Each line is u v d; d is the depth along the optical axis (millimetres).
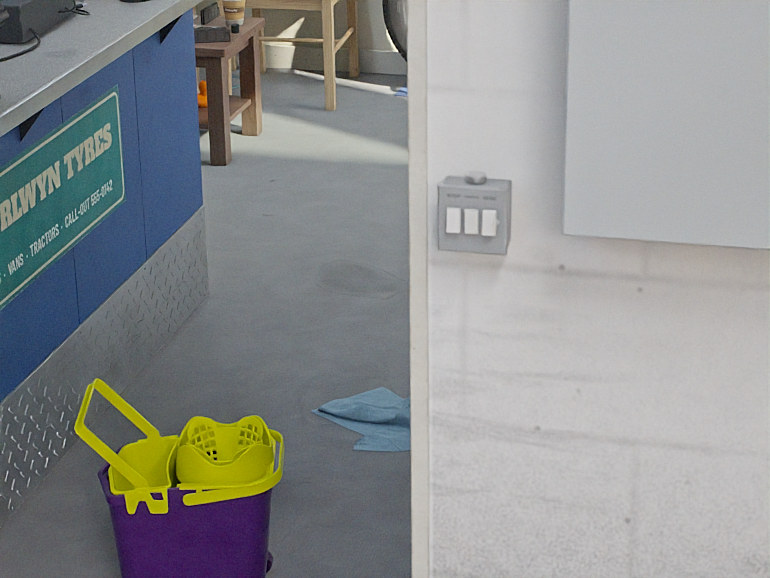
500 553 2415
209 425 3643
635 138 2027
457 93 2191
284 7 6774
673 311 2224
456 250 2219
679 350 2241
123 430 4390
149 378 4665
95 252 4362
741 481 2286
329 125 6697
